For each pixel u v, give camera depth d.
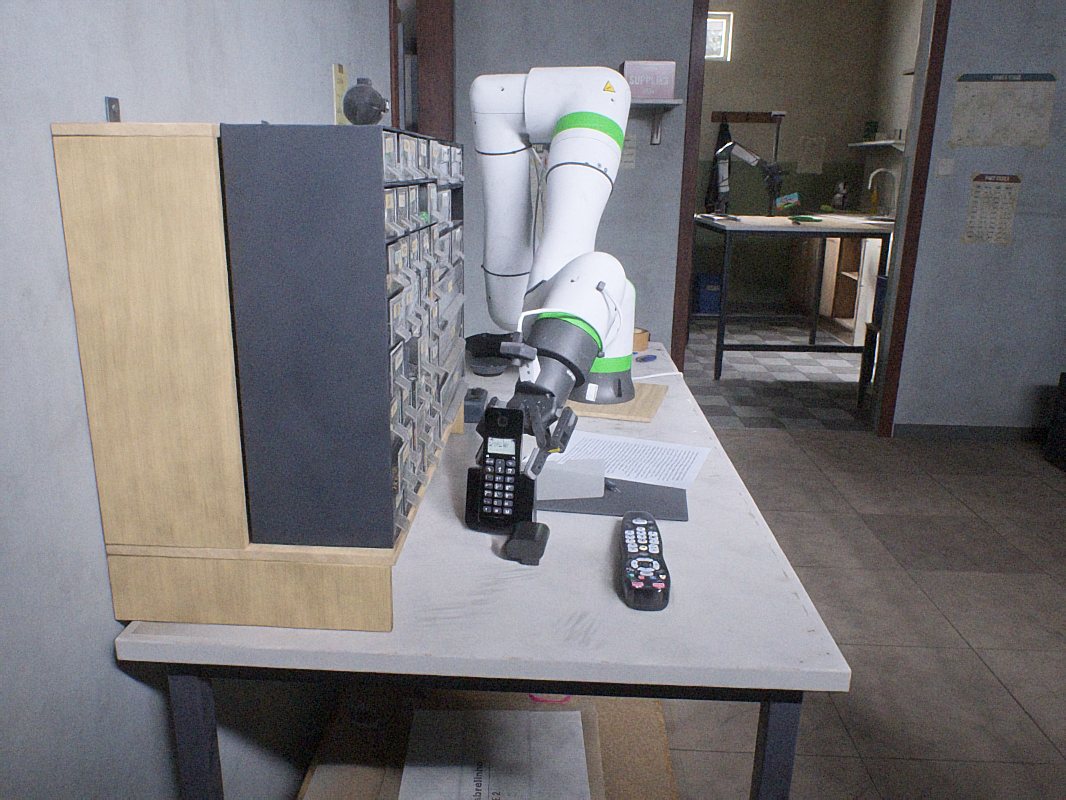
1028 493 3.283
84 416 0.819
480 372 1.928
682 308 3.837
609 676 0.829
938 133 3.582
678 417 1.639
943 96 3.540
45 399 0.754
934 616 2.361
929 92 3.528
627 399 1.698
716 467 1.367
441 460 1.381
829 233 4.746
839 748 1.813
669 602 0.939
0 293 0.688
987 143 3.581
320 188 0.762
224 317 0.785
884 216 5.942
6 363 0.698
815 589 2.507
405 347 0.939
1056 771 1.744
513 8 3.536
